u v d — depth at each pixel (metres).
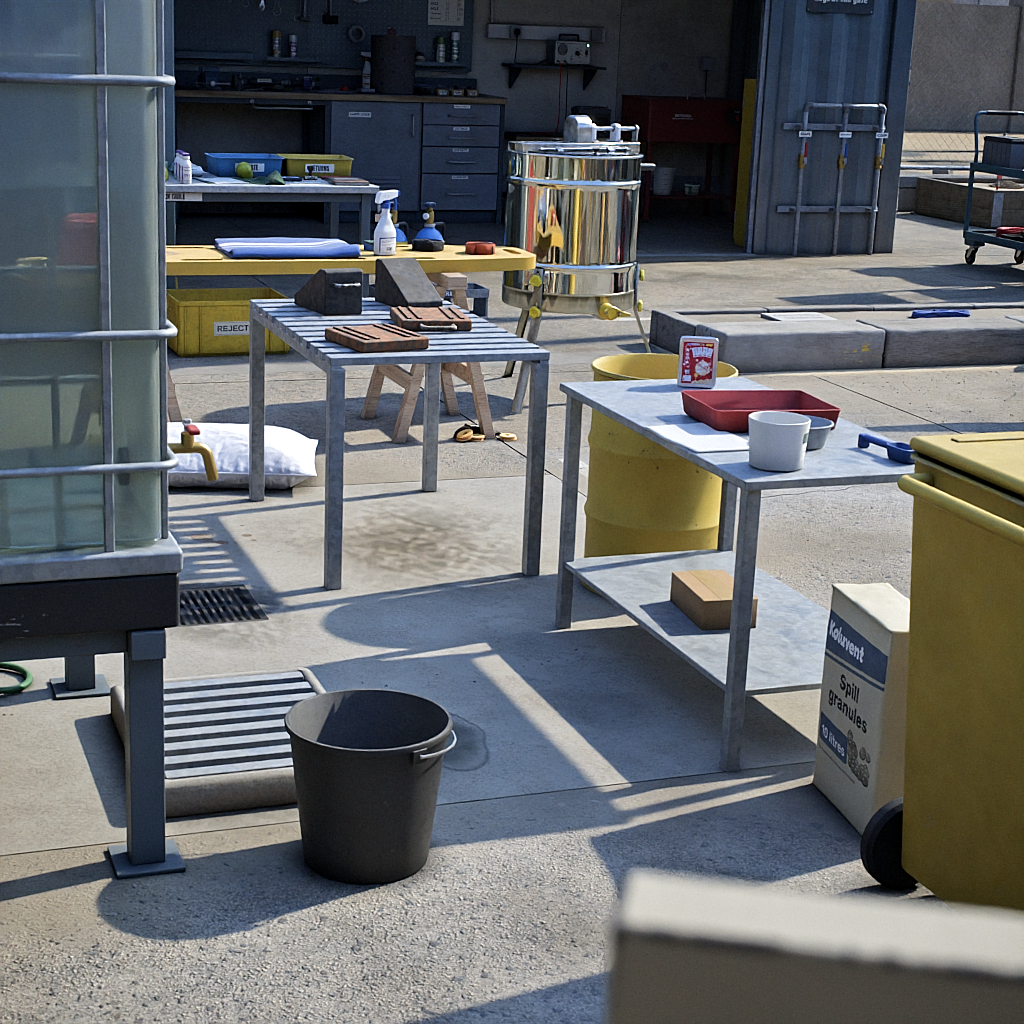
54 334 2.886
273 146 13.197
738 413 3.935
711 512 4.771
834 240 12.217
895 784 3.398
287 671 3.998
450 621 4.581
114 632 3.084
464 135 12.978
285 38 12.994
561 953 2.982
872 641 3.393
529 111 13.800
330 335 4.831
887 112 12.202
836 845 3.418
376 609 4.648
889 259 12.157
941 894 3.079
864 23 12.000
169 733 3.628
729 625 4.061
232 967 2.896
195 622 4.499
